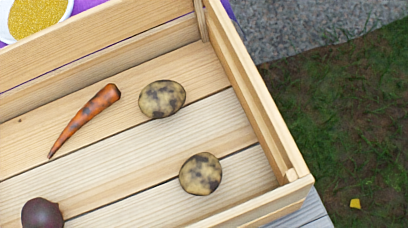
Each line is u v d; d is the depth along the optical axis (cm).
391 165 132.9
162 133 64.3
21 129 67.8
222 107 64.5
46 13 73.1
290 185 43.9
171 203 60.1
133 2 56.9
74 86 68.5
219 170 58.4
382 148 133.4
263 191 59.0
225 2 74.7
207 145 62.6
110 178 62.7
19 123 68.3
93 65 65.6
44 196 63.0
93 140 65.4
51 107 68.6
